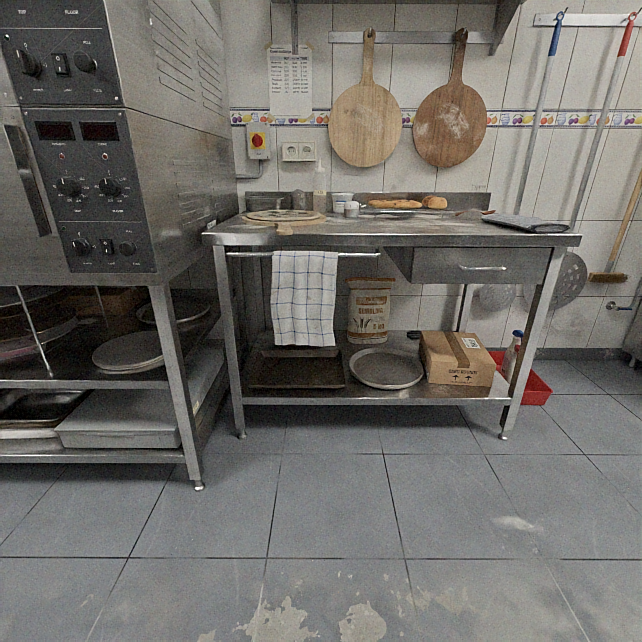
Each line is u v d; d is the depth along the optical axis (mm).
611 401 1709
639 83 1503
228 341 1260
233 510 1155
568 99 1527
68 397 1379
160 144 867
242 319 1859
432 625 865
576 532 1089
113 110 712
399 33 1426
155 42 840
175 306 1559
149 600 913
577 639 840
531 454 1389
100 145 739
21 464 1331
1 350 1055
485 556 1020
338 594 927
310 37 1438
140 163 773
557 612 892
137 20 759
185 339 1279
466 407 1662
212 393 1473
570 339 2019
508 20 1325
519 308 1939
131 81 736
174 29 937
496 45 1417
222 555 1020
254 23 1420
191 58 1067
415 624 867
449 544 1052
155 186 842
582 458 1369
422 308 1940
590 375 1926
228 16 1410
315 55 1463
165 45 885
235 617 879
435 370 1432
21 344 1093
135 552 1027
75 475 1284
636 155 1619
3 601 909
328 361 1601
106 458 1155
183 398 1051
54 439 1219
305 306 1120
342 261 1829
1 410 1294
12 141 709
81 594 925
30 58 663
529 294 1849
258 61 1472
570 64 1475
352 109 1503
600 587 946
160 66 858
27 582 951
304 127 1575
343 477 1280
